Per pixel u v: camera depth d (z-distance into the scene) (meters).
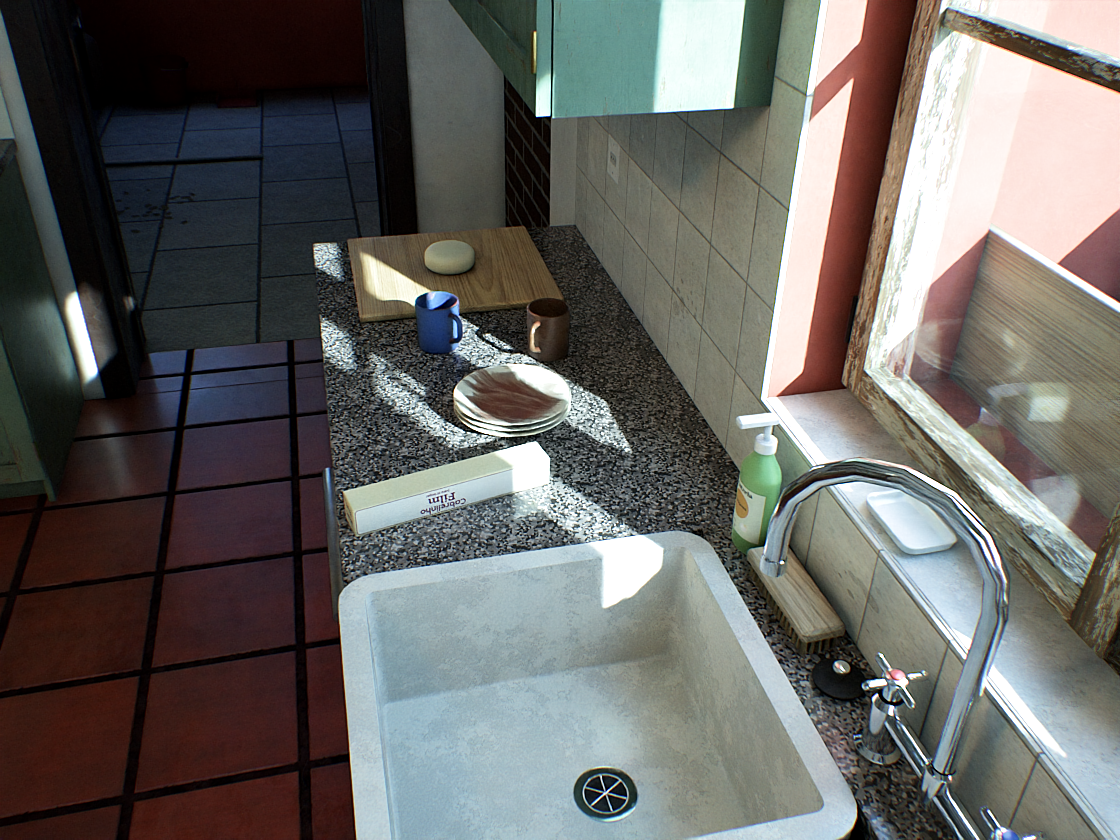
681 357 1.809
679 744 1.405
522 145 3.020
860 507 1.264
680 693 1.483
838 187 1.325
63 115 2.946
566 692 1.481
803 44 1.241
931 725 1.131
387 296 2.070
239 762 2.195
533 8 1.227
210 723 2.283
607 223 2.181
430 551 1.423
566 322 1.858
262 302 4.078
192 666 2.430
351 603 1.326
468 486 1.492
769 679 1.227
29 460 2.847
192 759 2.200
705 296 1.659
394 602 1.366
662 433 1.688
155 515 2.910
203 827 2.061
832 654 1.269
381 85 3.096
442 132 3.231
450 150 3.268
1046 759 0.947
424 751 1.388
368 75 3.306
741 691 1.287
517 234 2.359
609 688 1.489
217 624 2.545
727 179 1.516
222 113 6.275
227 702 2.334
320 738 2.252
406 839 1.275
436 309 1.933
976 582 1.150
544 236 2.398
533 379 1.765
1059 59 0.977
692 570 1.426
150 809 2.094
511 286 2.120
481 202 3.387
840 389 1.508
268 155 5.618
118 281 3.392
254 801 2.113
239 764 2.191
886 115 1.286
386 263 2.208
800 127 1.272
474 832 1.284
